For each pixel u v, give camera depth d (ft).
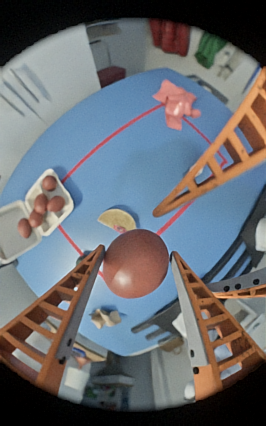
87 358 1.172
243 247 1.283
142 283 0.227
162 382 1.240
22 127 1.045
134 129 1.282
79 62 0.679
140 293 0.240
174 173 1.283
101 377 1.902
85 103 1.281
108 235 1.292
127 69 2.415
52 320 1.341
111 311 1.300
